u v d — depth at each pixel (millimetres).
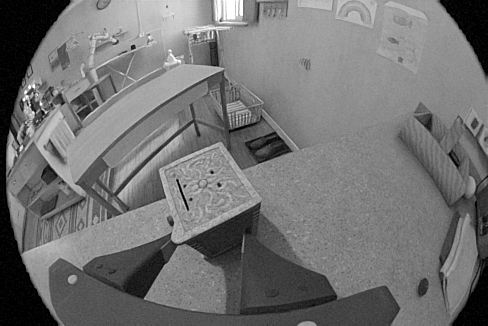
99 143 493
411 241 150
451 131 148
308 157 239
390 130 309
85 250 125
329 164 233
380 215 180
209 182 111
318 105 1006
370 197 198
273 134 1582
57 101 1204
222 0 1664
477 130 140
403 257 138
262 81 1561
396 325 79
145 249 73
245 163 1412
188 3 1612
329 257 152
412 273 120
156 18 1571
